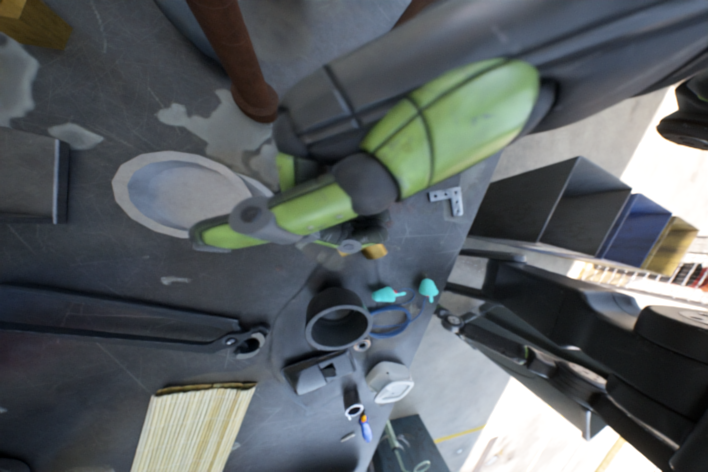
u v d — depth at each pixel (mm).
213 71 150
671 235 1344
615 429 308
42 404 174
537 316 430
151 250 169
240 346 206
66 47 125
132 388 195
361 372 290
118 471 213
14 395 166
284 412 264
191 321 185
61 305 160
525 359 442
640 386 245
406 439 1584
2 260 142
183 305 189
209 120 157
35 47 122
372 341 280
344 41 172
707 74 111
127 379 191
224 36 96
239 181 115
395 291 246
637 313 303
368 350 282
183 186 116
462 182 254
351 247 83
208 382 218
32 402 171
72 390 179
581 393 366
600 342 294
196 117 154
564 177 712
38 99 128
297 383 237
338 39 170
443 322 581
